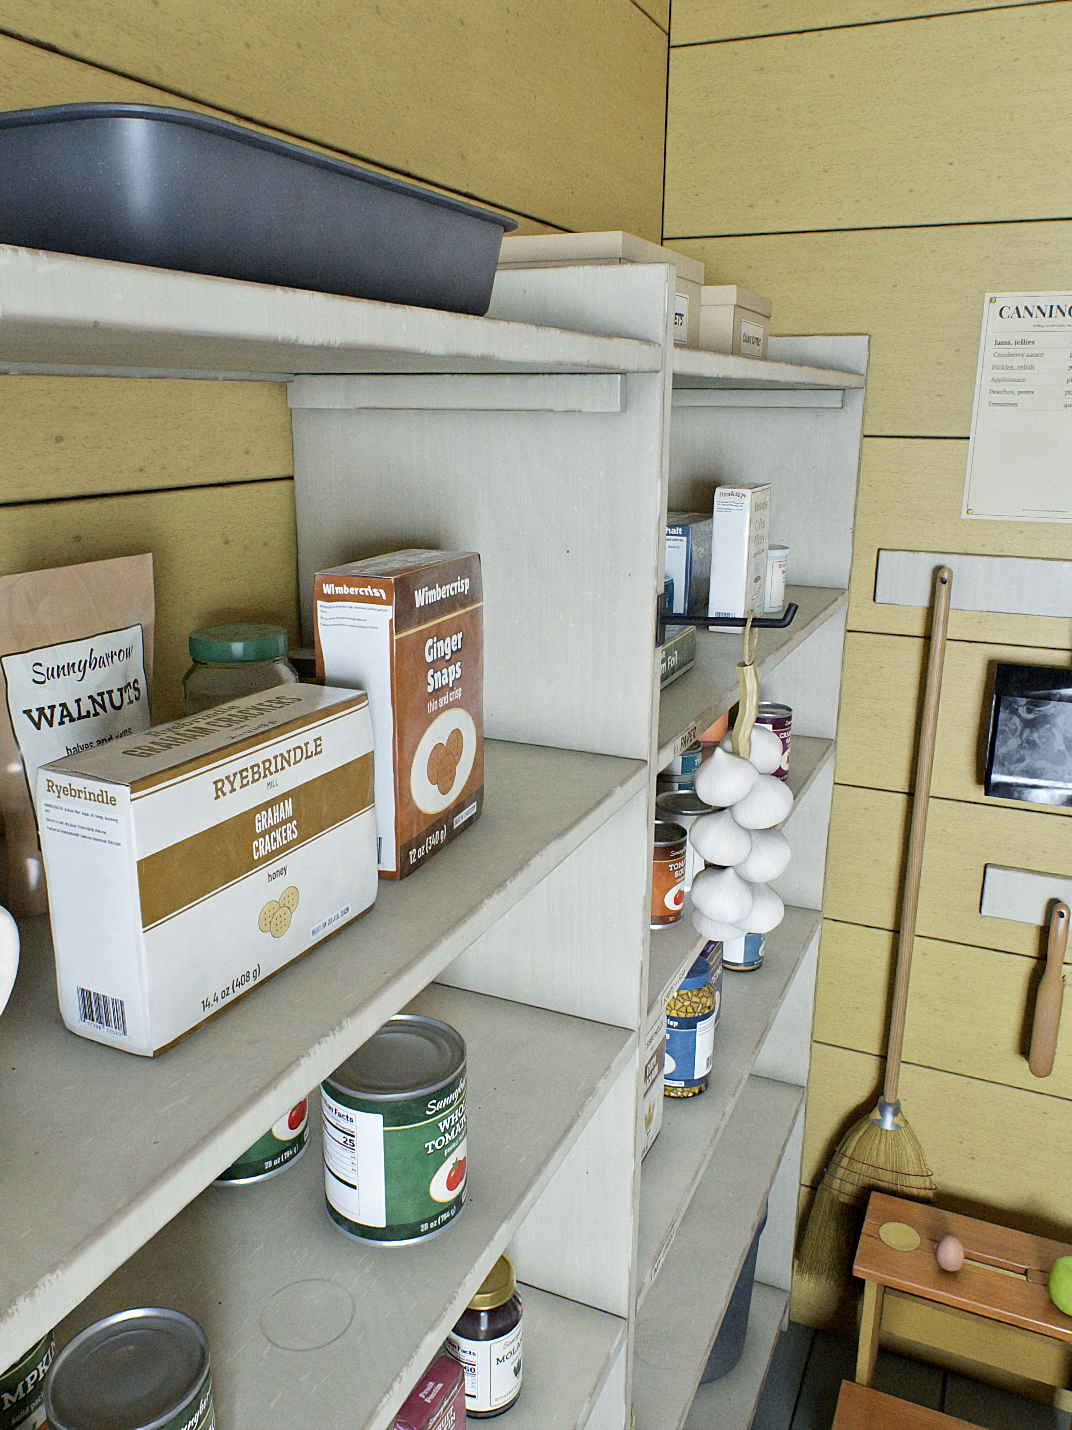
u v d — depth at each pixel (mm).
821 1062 2146
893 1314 2006
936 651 1803
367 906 674
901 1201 1969
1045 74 1632
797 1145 2161
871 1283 1828
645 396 899
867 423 1844
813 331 1844
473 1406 1004
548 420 937
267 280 522
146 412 881
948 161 1709
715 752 935
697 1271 1671
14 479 776
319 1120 906
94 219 458
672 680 1232
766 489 1530
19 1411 572
